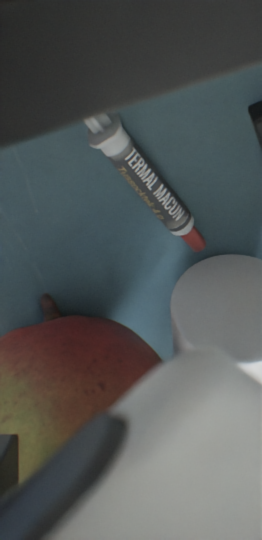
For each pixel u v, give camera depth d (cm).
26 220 32.4
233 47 9.7
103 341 31.3
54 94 9.5
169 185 33.1
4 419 28.7
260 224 35.8
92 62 9.3
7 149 30.1
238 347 31.8
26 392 28.9
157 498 5.8
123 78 9.6
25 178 31.1
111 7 9.0
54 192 31.9
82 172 31.6
